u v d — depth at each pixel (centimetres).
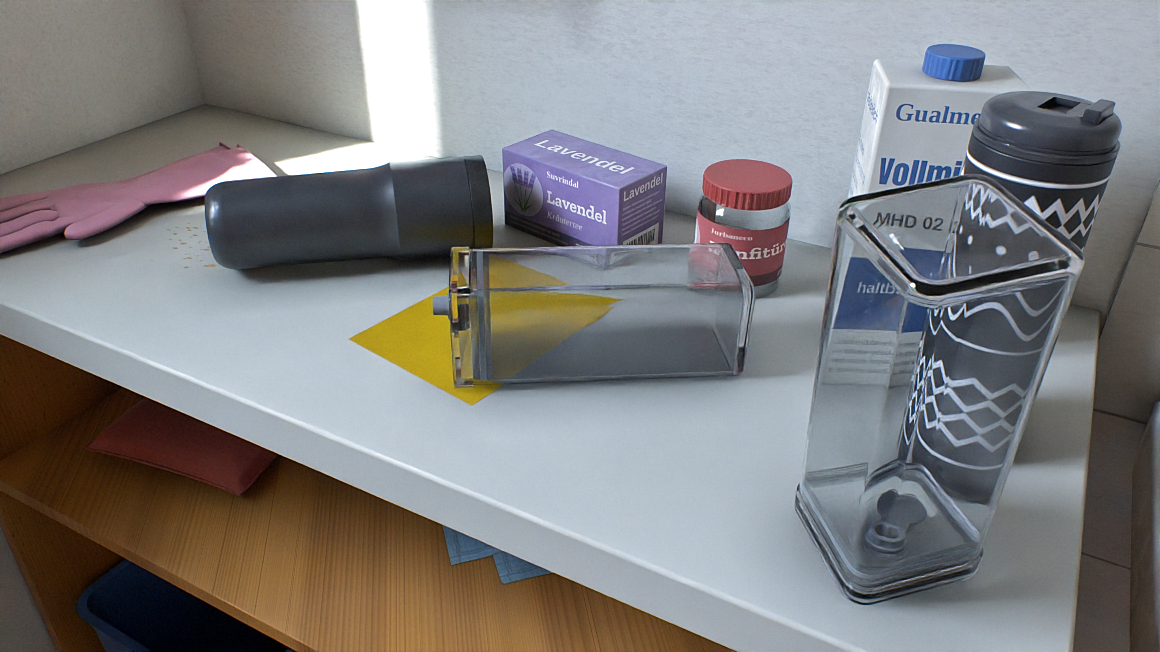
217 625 128.1
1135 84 62.3
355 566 83.2
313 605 79.3
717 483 52.5
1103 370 71.8
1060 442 56.1
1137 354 70.0
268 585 81.2
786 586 45.9
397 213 70.2
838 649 43.1
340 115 100.1
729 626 46.1
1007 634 43.5
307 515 88.8
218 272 73.3
